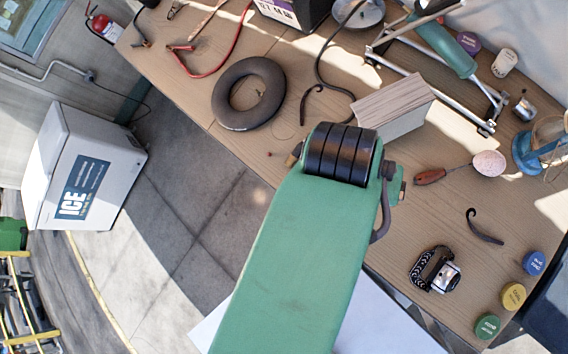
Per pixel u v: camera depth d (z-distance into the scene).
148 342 1.735
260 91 0.683
